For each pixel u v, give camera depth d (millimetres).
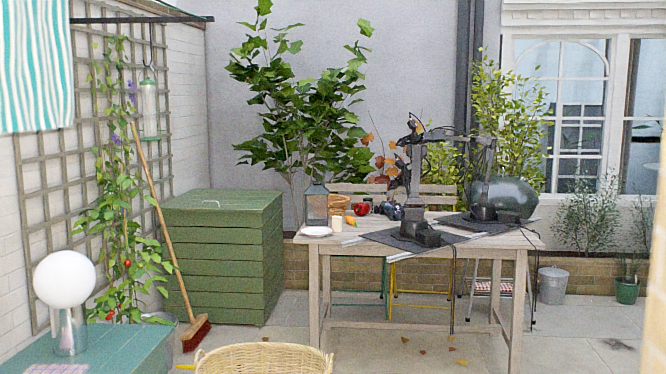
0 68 1091
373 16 4107
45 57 1231
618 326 3377
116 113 2731
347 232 2756
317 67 4208
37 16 1201
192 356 2993
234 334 3268
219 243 3475
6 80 1107
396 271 3921
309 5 4137
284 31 3812
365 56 4161
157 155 3417
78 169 2546
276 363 2544
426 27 4085
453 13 4051
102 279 2777
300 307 3680
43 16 1233
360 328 3351
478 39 3977
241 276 3338
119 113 2810
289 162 4351
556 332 3294
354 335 3256
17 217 2129
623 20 3922
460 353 3030
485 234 2681
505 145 4176
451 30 4072
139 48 3147
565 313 3579
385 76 4172
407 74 4154
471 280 3721
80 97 2553
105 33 2718
